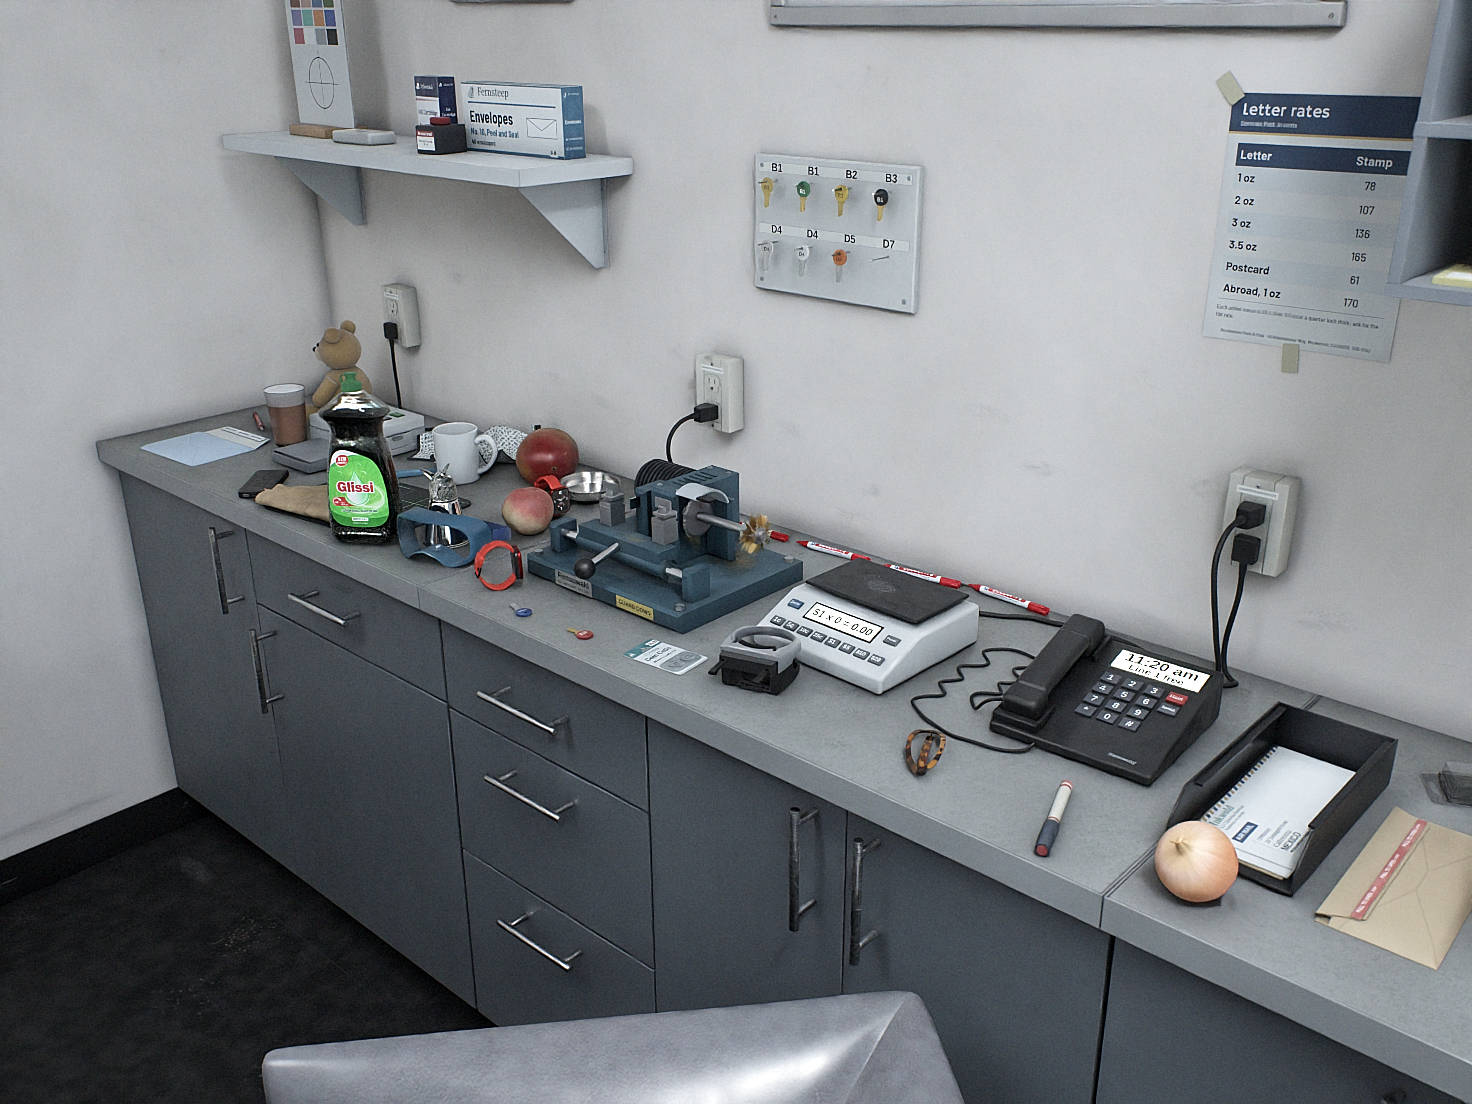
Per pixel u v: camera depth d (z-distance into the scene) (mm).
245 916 2715
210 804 2878
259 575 2404
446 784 2159
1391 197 1450
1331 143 1474
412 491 2367
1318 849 1308
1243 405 1625
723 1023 1393
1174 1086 1334
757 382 2157
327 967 2570
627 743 1794
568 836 1958
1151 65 1585
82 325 2584
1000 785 1470
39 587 2649
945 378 1908
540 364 2521
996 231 1786
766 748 1557
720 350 2193
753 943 1731
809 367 2074
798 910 1595
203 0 2600
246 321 2828
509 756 2005
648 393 2341
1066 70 1657
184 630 2705
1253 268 1570
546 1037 1374
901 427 1986
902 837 1493
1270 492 1594
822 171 1936
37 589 2647
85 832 2846
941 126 1797
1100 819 1409
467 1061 1352
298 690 2429
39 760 2737
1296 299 1546
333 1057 1351
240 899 2767
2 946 2635
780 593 1956
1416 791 1459
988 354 1848
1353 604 1603
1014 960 1431
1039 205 1733
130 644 2818
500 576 2017
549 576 1992
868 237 1914
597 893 1948
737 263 2114
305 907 2741
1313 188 1500
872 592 1780
